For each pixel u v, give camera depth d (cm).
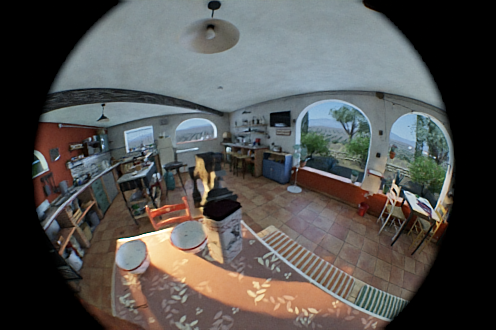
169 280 34.1
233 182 333.3
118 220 140.0
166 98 191.9
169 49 60.3
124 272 26.0
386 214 106.7
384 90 66.8
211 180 36.6
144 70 77.0
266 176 352.5
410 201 46.5
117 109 146.4
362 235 106.3
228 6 23.8
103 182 162.2
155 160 348.9
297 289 31.7
